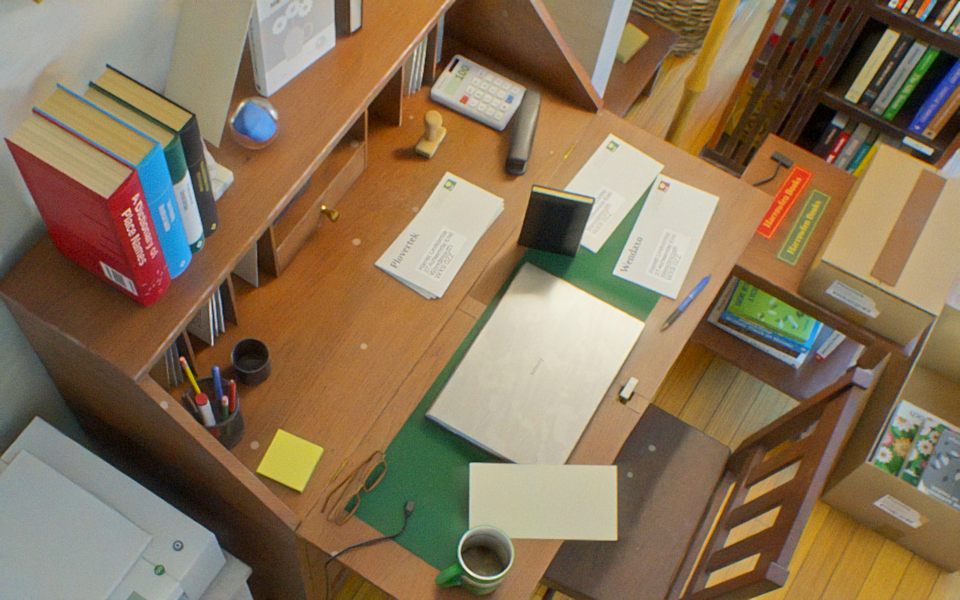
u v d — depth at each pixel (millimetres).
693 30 2751
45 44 1282
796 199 2073
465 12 1841
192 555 1559
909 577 2325
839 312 1974
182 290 1417
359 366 1666
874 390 2483
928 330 2296
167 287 1417
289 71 1535
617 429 1629
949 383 2498
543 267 1735
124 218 1229
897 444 2387
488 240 1754
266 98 1538
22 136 1221
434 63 1824
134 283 1359
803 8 2134
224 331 1687
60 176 1208
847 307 1951
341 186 1754
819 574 2326
